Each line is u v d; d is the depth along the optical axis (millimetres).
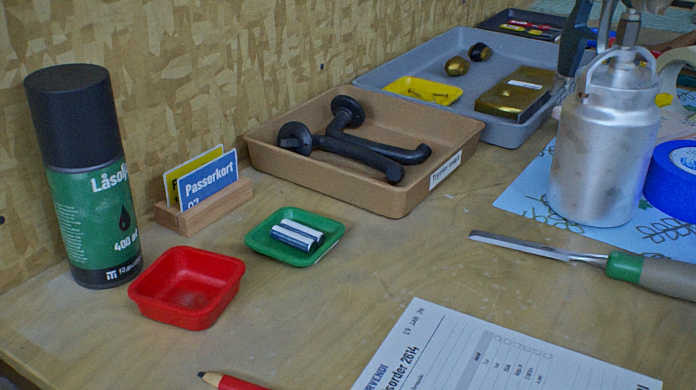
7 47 516
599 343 537
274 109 834
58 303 570
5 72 521
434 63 1117
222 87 740
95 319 553
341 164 794
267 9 763
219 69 726
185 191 652
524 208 716
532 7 1444
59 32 549
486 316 564
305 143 771
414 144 845
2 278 576
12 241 573
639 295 592
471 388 492
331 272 614
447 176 763
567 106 658
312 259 605
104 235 557
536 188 755
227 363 512
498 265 628
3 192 551
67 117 496
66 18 551
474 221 694
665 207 708
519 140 830
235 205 706
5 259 573
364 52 978
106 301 573
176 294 577
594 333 548
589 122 632
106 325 547
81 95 493
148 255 632
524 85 982
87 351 520
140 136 660
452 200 731
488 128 840
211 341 532
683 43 1111
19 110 541
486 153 833
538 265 629
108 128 523
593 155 643
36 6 525
